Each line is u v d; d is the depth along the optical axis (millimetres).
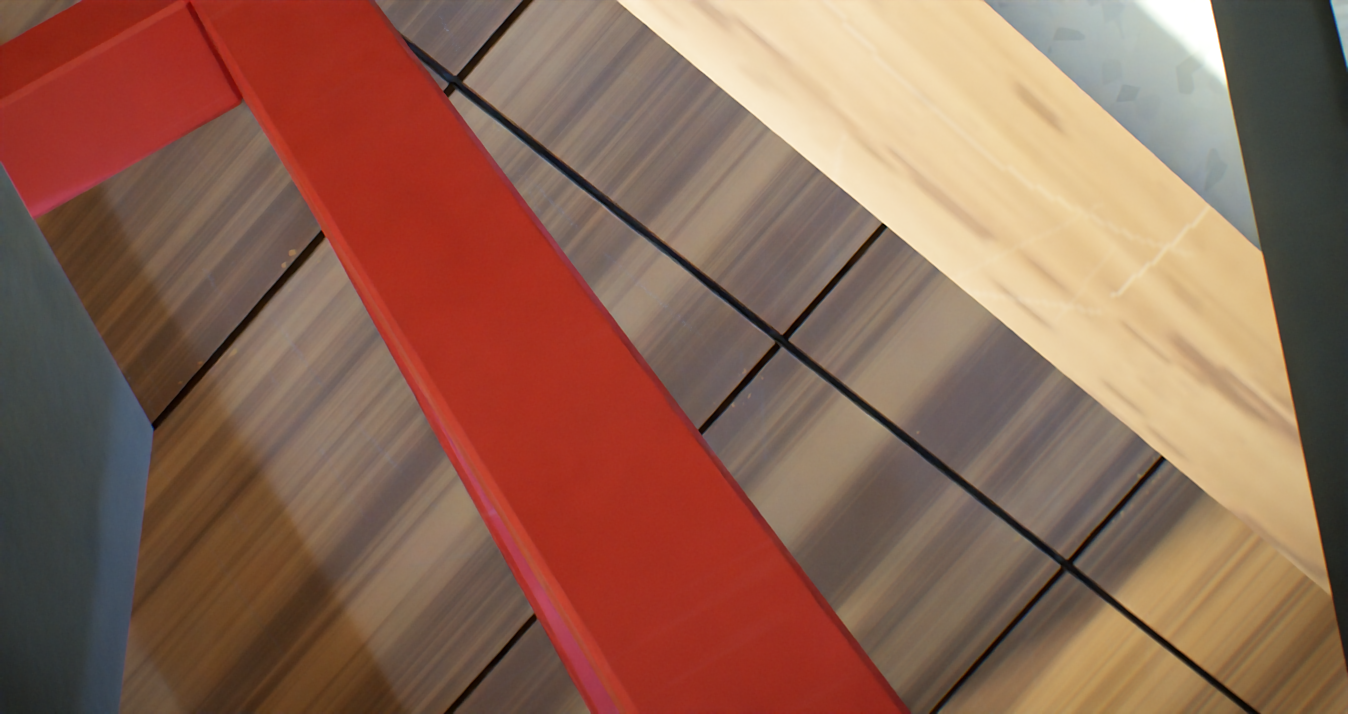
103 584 67
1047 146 209
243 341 1041
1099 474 1165
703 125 1067
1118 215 213
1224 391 220
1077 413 1153
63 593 65
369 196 723
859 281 1106
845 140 204
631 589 573
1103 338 216
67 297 69
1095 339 215
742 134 1073
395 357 904
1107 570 1181
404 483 1077
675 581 570
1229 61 57
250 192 1025
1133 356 217
